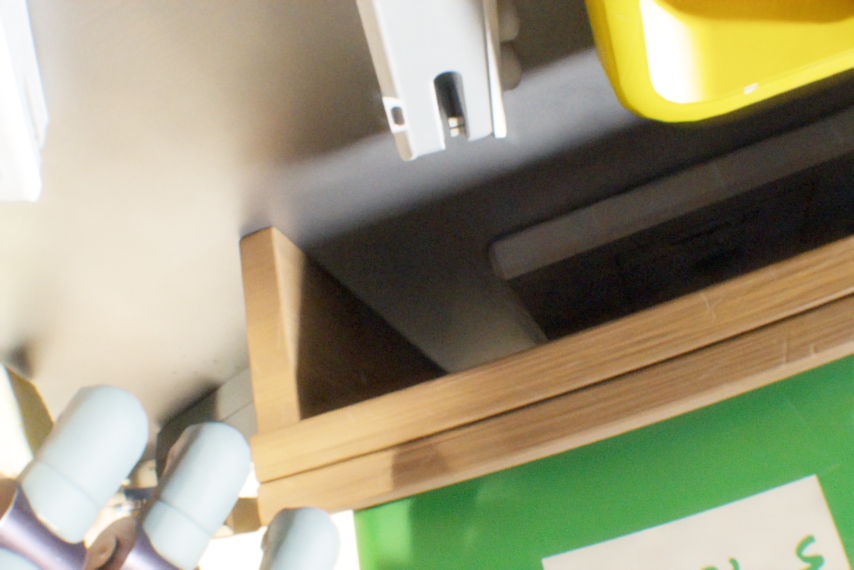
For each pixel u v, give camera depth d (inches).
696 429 8.75
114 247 10.97
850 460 7.89
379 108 9.51
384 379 13.98
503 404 8.71
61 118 8.33
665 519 8.41
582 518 8.77
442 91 8.15
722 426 8.65
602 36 6.68
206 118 8.96
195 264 11.91
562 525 8.82
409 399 9.16
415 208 11.81
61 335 13.07
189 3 7.34
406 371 15.62
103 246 10.88
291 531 4.58
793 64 7.54
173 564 4.15
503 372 8.87
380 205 11.53
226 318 13.83
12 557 3.15
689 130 11.36
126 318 13.02
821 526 7.68
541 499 9.06
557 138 10.89
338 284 13.33
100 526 24.95
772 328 7.92
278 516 4.74
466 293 15.01
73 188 9.52
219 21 7.65
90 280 11.64
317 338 11.45
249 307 10.85
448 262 13.67
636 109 7.68
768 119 11.50
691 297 8.40
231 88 8.60
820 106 11.43
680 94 7.73
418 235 12.58
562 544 8.72
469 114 7.87
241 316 13.88
